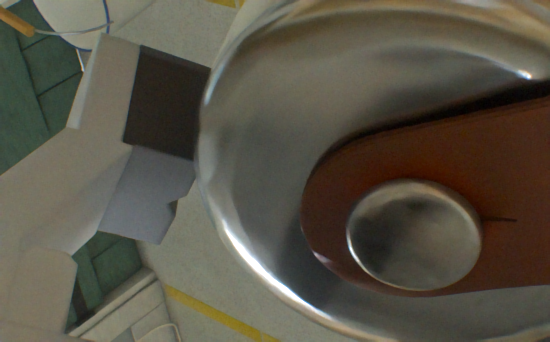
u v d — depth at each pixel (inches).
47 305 4.58
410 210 4.63
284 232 5.12
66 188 4.96
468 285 4.98
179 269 121.31
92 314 120.56
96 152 5.15
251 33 4.72
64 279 4.68
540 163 4.50
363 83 4.59
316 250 5.03
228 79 4.81
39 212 4.83
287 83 4.66
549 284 4.87
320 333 108.78
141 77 5.51
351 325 5.39
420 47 4.45
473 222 4.63
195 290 121.25
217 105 4.88
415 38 4.44
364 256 4.81
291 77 4.65
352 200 4.82
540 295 5.07
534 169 4.53
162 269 123.90
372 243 4.76
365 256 4.81
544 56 4.42
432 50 4.45
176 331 129.09
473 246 4.68
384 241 4.74
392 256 4.78
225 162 4.98
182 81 5.59
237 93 4.79
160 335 128.21
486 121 4.46
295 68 4.62
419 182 4.61
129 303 123.21
